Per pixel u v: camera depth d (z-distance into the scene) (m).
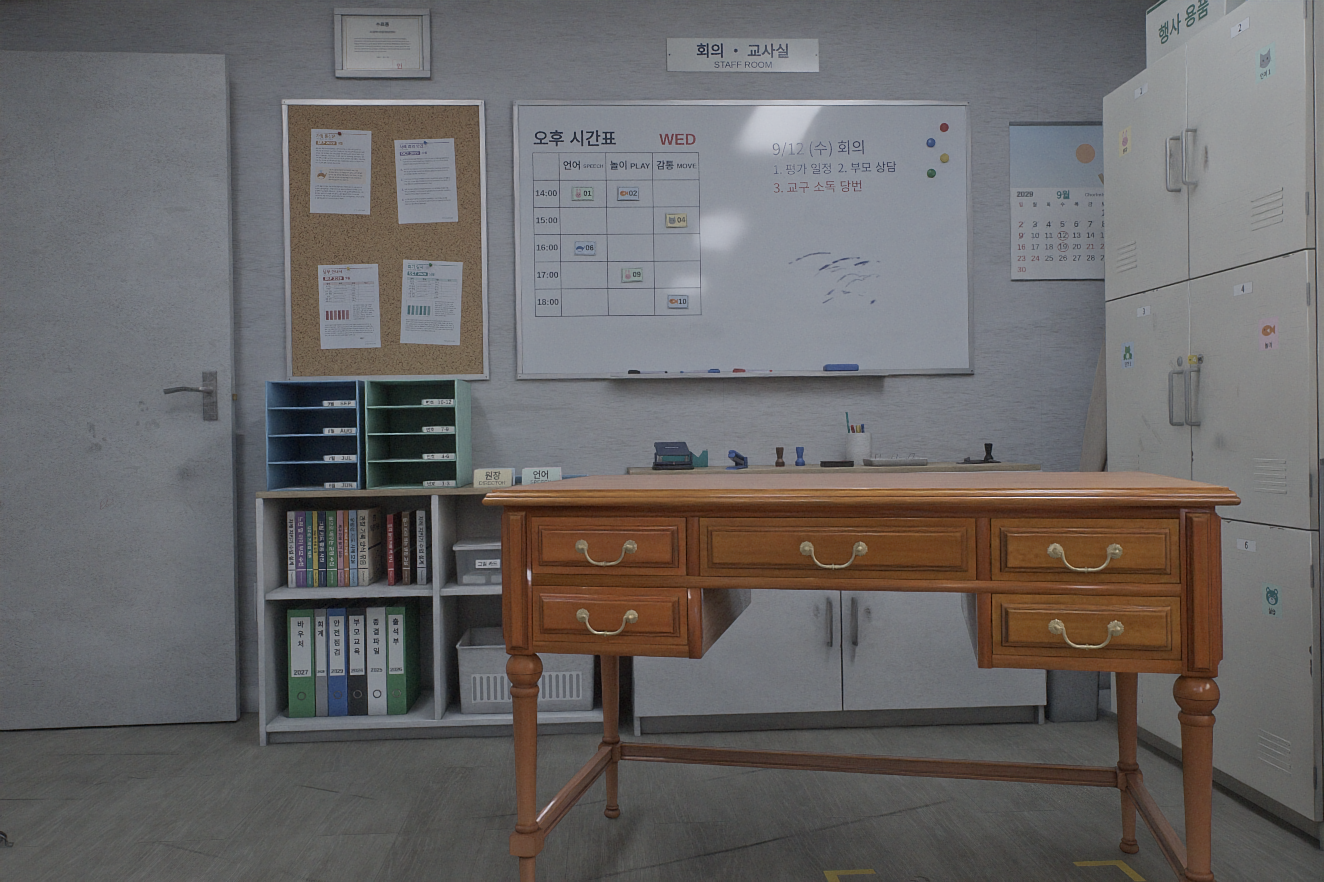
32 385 3.261
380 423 3.280
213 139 3.305
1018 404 3.590
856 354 3.548
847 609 3.111
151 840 2.356
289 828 2.414
